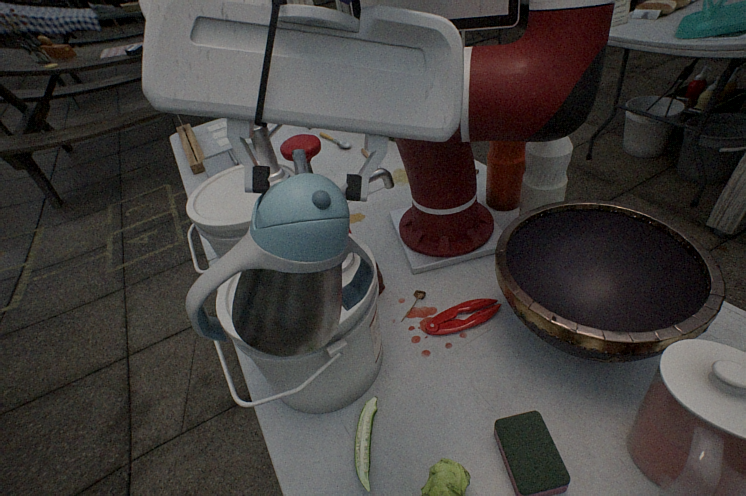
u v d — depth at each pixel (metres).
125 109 4.437
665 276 0.632
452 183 0.760
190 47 0.236
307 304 0.279
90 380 1.657
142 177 3.058
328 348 0.506
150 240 2.387
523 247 0.702
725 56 1.537
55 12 4.723
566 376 0.614
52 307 2.040
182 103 0.243
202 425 1.439
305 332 0.288
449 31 0.254
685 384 0.409
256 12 0.238
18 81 5.667
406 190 1.069
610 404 0.572
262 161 0.761
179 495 1.267
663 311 0.606
